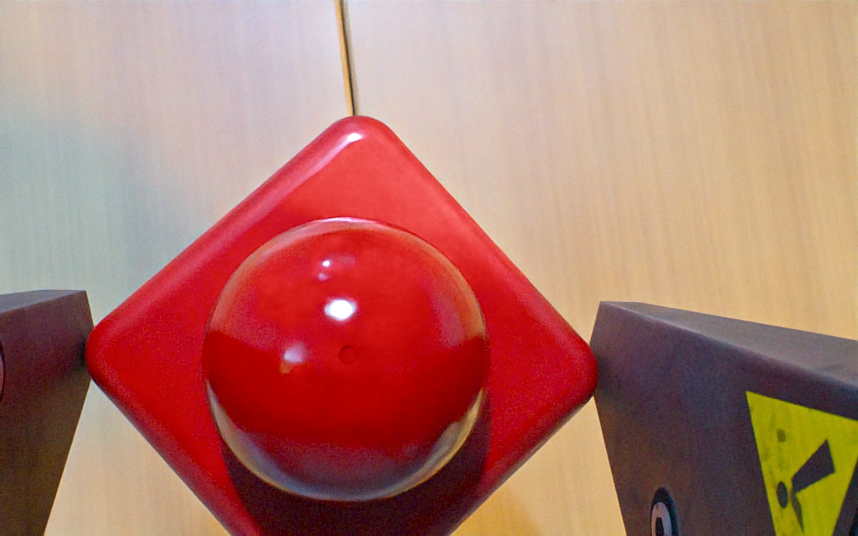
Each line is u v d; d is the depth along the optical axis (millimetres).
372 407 97
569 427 199
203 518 194
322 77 207
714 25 211
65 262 199
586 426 199
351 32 208
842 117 210
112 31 206
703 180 207
